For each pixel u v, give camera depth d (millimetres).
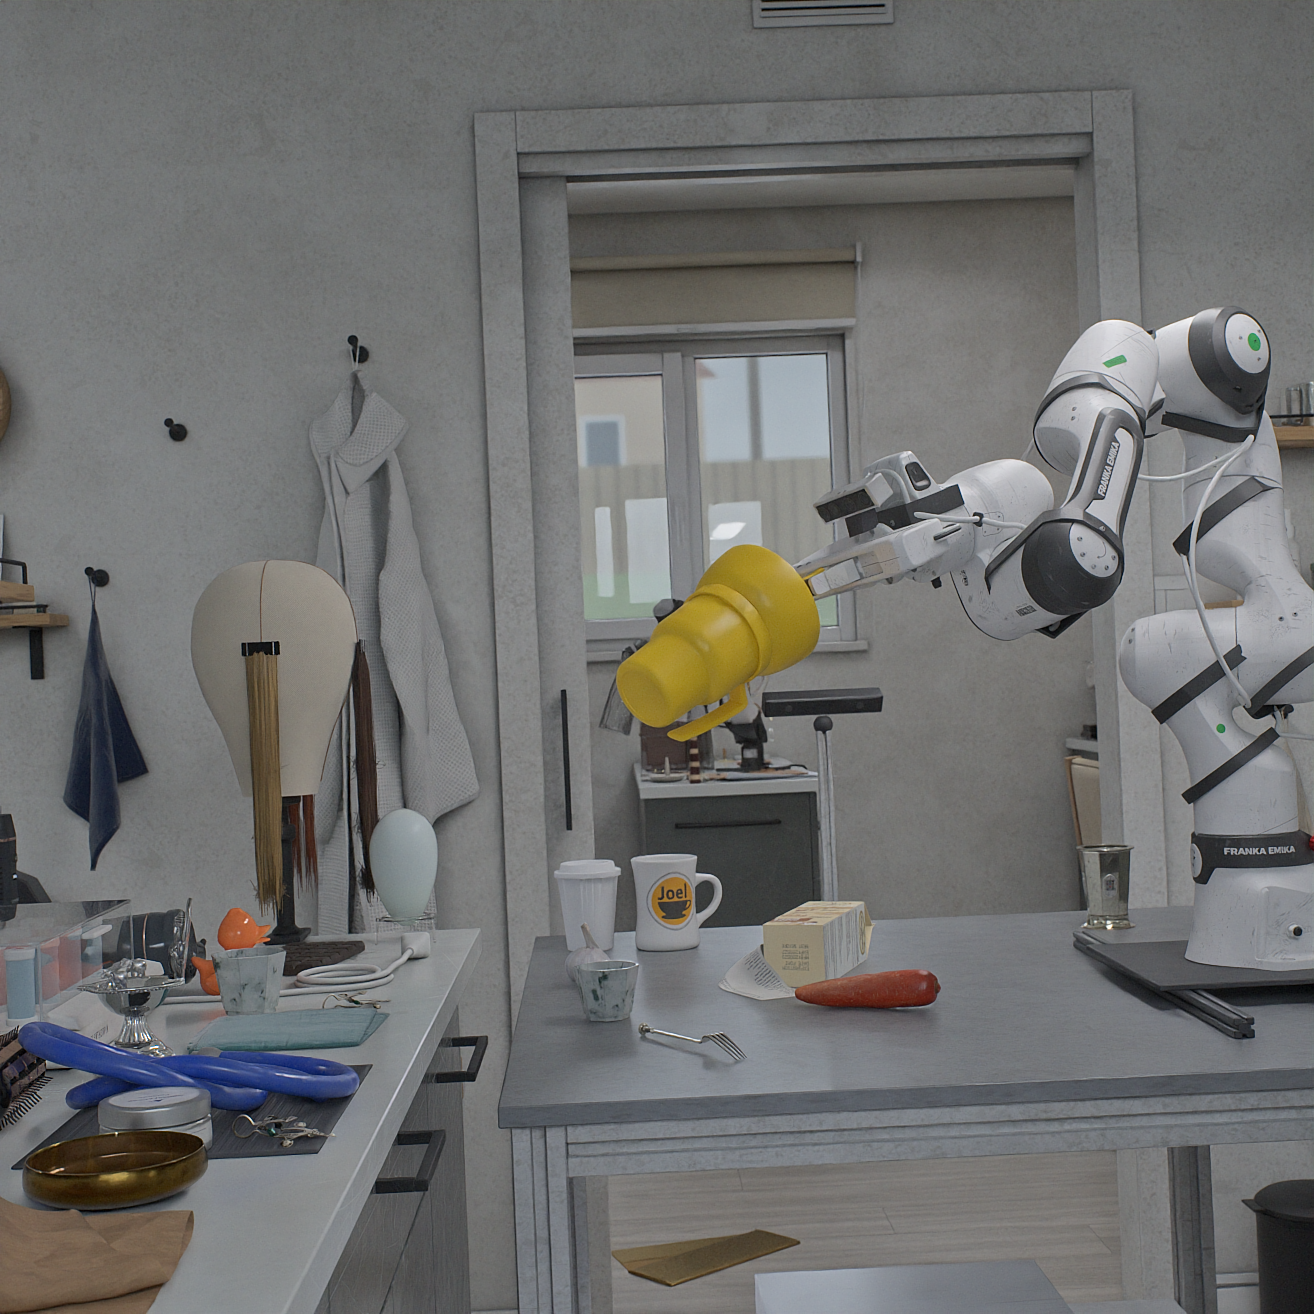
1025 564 1868
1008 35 3268
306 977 1916
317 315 3233
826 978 2198
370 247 3237
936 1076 1702
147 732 3219
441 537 3235
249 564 2261
